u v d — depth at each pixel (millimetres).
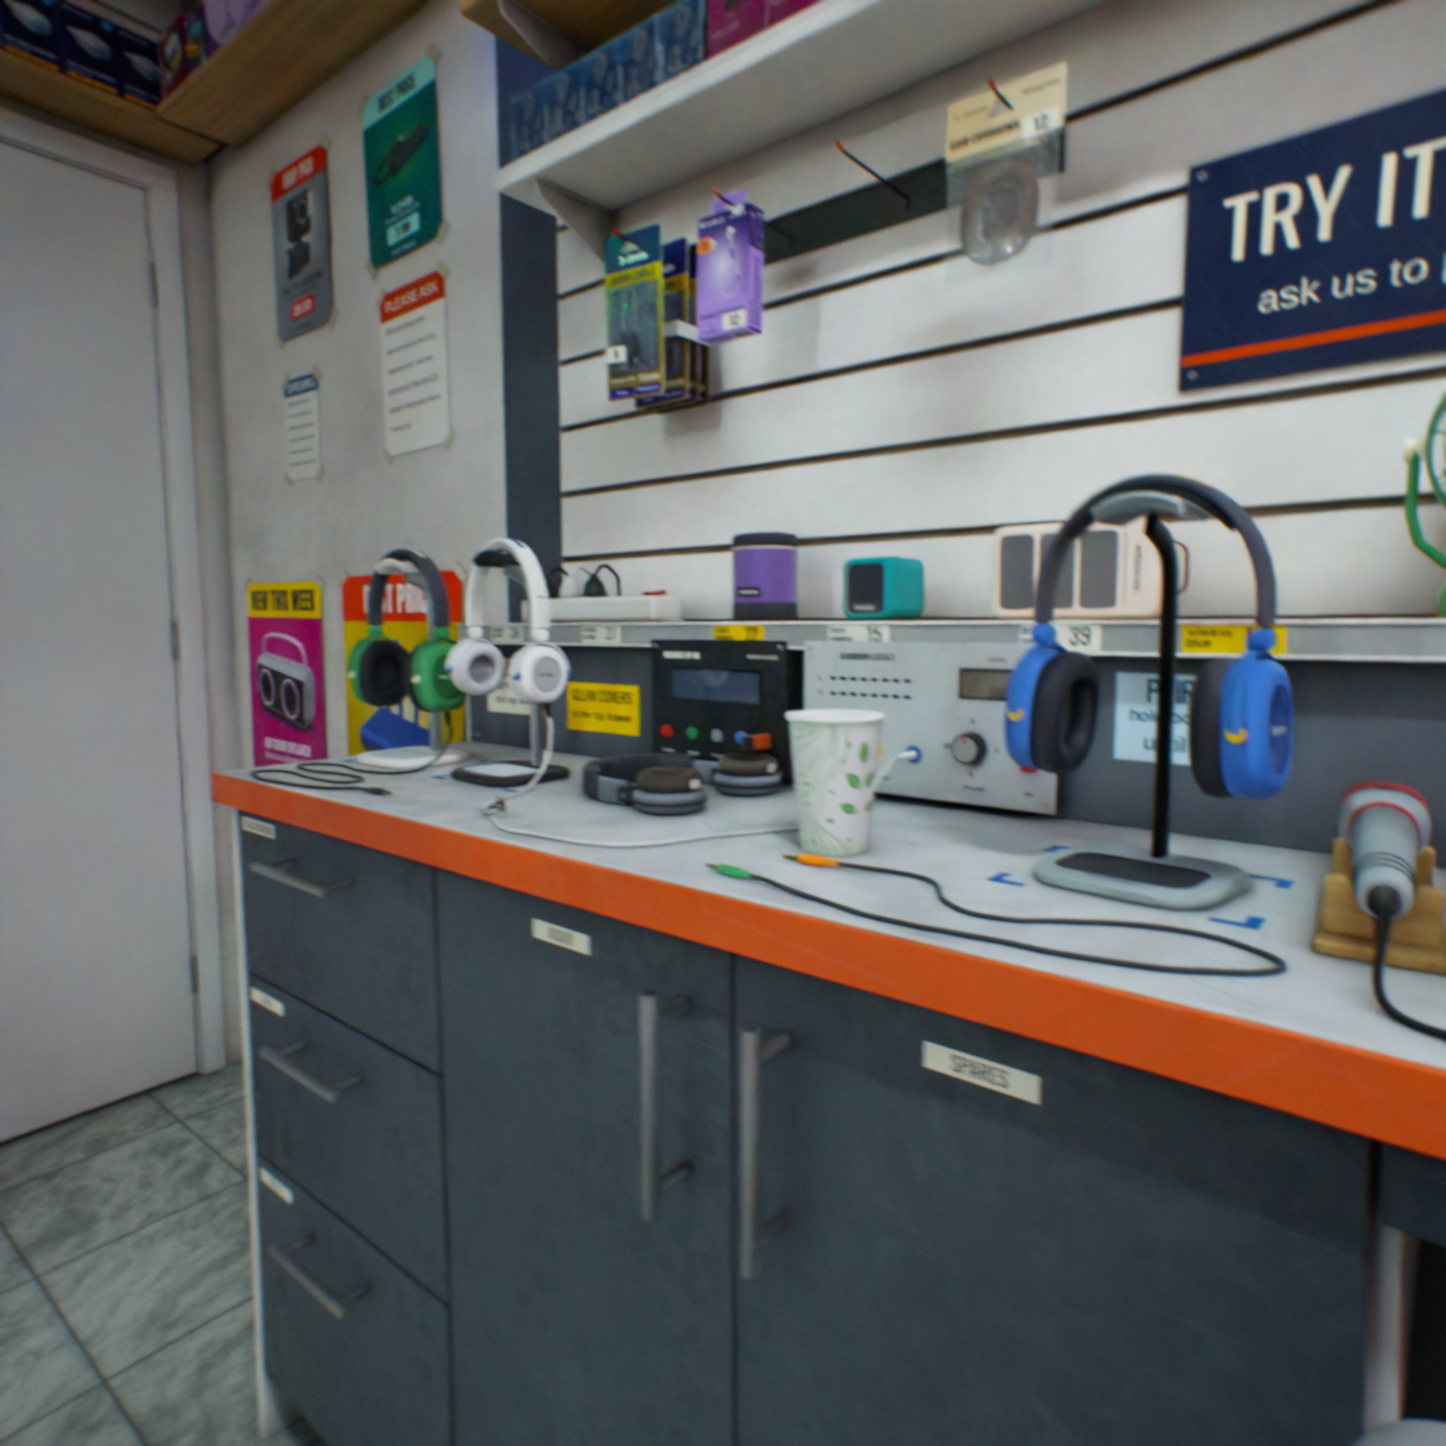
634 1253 742
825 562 1141
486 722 1427
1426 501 775
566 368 1414
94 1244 1639
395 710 1790
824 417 1127
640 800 891
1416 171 751
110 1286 1536
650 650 1191
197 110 1892
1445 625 658
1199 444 867
